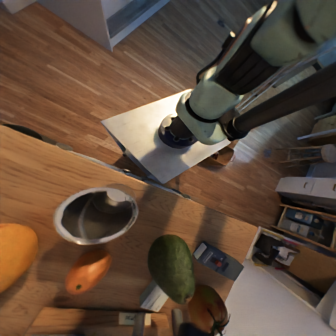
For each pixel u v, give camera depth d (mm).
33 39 816
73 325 140
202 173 1209
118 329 153
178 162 424
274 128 1597
